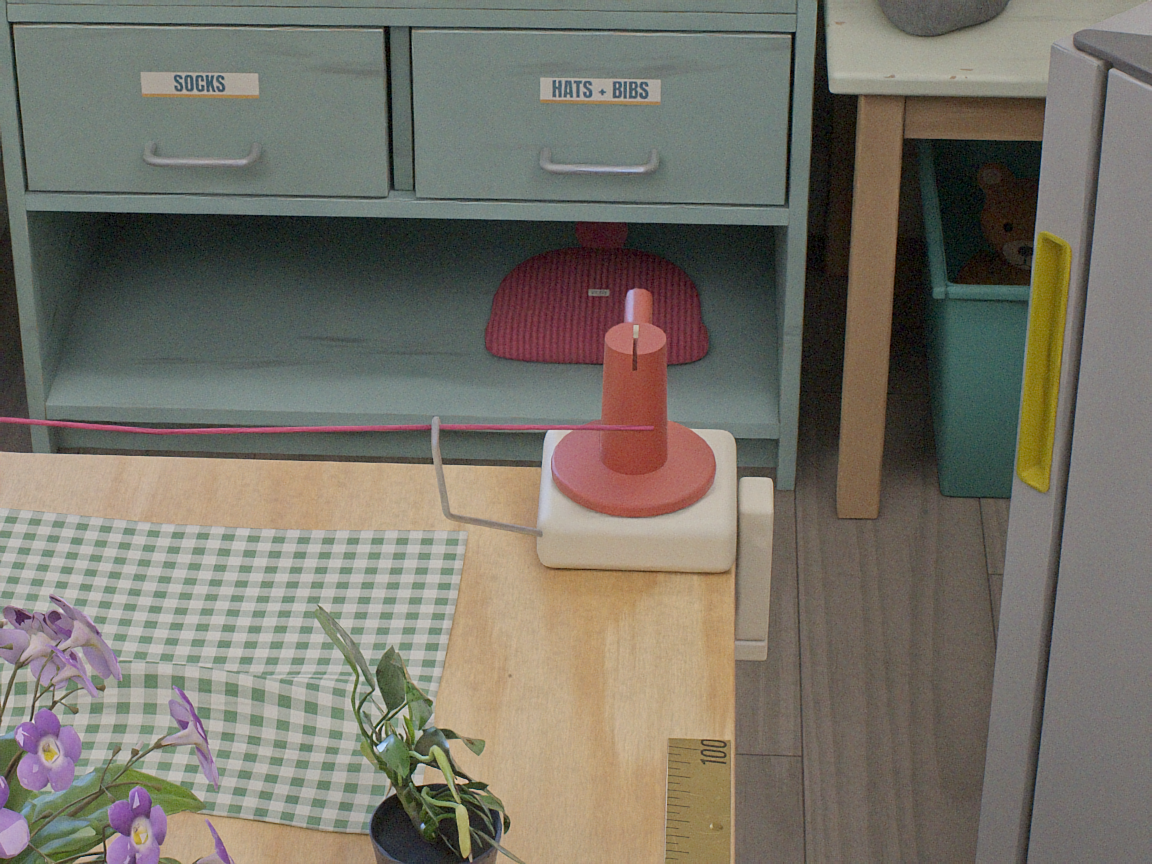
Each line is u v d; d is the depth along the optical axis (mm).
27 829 1072
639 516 1526
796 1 2880
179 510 1603
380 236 3463
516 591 1533
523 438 3212
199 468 1634
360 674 1480
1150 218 2070
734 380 3190
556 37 2928
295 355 3267
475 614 1519
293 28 2957
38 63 3006
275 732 1448
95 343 3304
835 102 3388
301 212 3058
